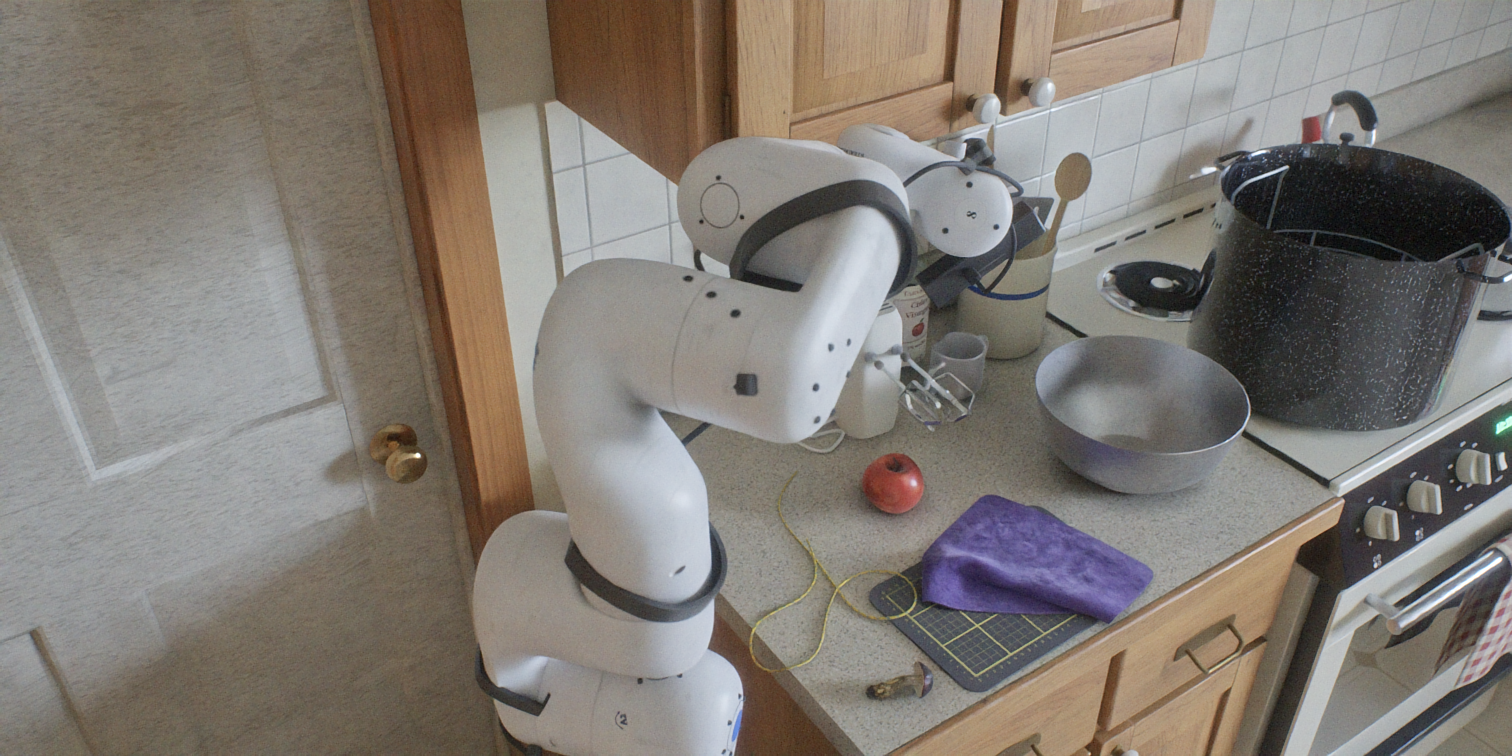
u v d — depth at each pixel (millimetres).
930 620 1311
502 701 827
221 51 1223
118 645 1471
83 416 1325
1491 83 2465
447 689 1808
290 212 1337
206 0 1193
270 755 1686
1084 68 1299
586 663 777
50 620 1406
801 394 654
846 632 1302
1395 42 2224
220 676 1578
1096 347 1573
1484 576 1616
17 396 1267
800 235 720
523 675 828
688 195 753
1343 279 1434
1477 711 2242
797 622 1315
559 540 779
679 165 1140
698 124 1085
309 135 1305
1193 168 2063
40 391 1277
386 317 1459
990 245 989
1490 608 1807
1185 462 1377
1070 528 1425
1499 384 1660
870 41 1122
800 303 664
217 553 1485
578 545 725
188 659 1544
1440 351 1487
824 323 662
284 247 1359
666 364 674
